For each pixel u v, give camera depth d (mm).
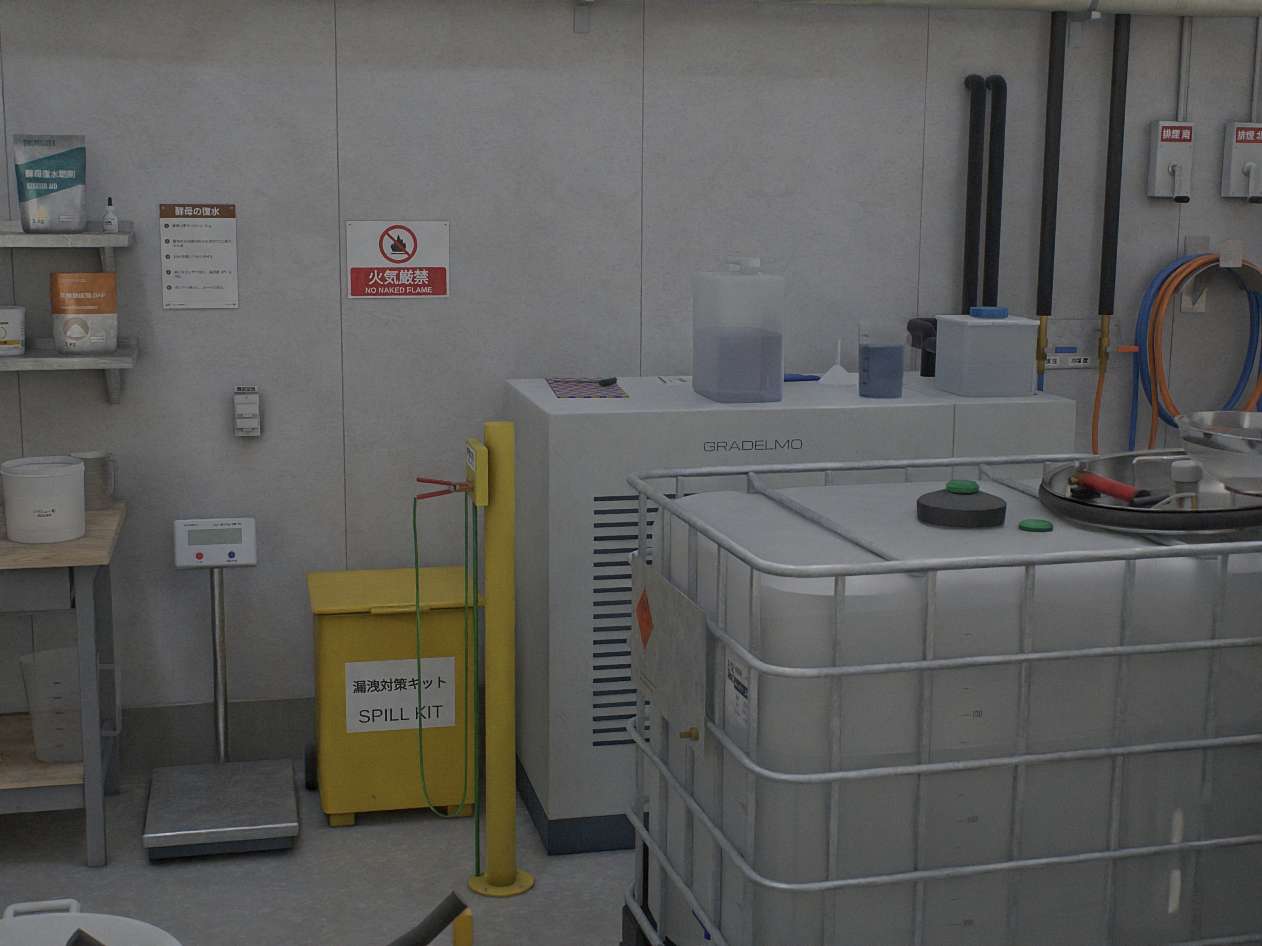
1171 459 3691
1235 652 3192
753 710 3047
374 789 4778
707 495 3761
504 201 5122
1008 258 5533
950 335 4844
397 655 4726
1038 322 4780
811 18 5244
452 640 4756
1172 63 5549
